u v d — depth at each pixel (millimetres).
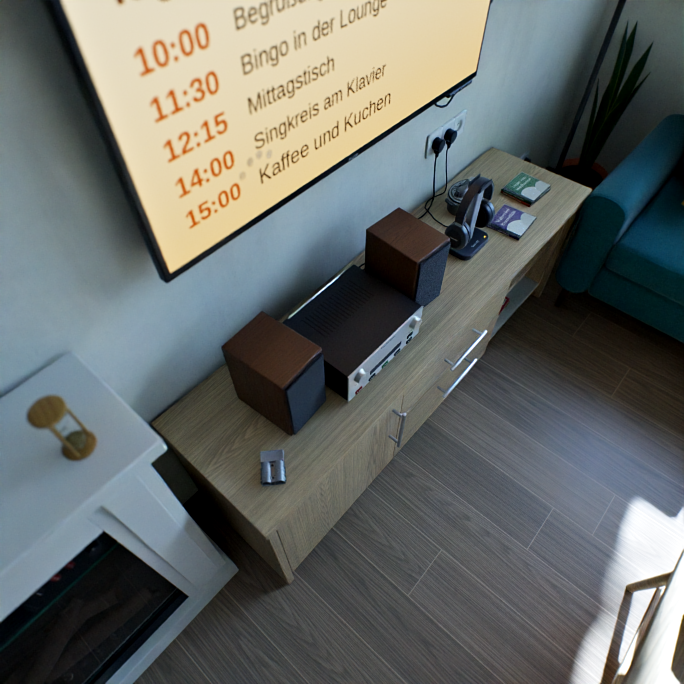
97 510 906
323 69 994
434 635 1510
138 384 1204
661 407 1972
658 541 1668
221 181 948
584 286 2064
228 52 813
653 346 2150
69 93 746
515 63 1829
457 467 1829
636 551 1650
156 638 1432
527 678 1443
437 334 1464
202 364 1356
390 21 1068
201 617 1543
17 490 811
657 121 2342
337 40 981
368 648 1491
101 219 896
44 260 856
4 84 678
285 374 1109
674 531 1687
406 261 1347
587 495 1763
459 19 1259
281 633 1516
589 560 1634
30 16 660
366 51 1061
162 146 813
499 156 2000
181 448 1253
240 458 1236
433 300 1543
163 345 1198
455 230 1557
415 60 1210
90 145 811
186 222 936
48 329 934
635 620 1530
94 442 851
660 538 1674
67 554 908
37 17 666
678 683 1062
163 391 1291
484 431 1915
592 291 2067
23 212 787
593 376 2061
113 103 717
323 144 1117
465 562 1633
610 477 1802
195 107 821
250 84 880
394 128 1300
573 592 1577
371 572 1617
